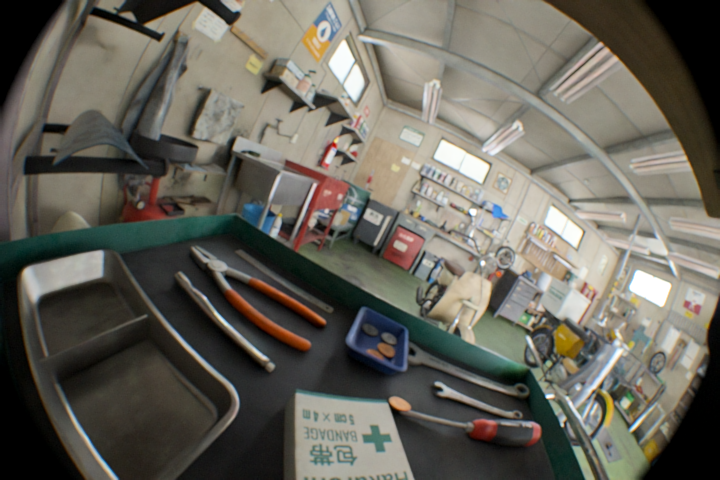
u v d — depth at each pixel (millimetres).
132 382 78
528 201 3413
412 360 247
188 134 998
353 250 3412
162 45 519
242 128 1377
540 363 1554
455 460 122
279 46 1176
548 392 213
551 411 167
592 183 2090
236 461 77
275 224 1776
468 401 203
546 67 1114
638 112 571
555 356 1565
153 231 211
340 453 92
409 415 165
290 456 86
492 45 1306
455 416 180
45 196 283
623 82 519
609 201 1946
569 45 707
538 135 2204
